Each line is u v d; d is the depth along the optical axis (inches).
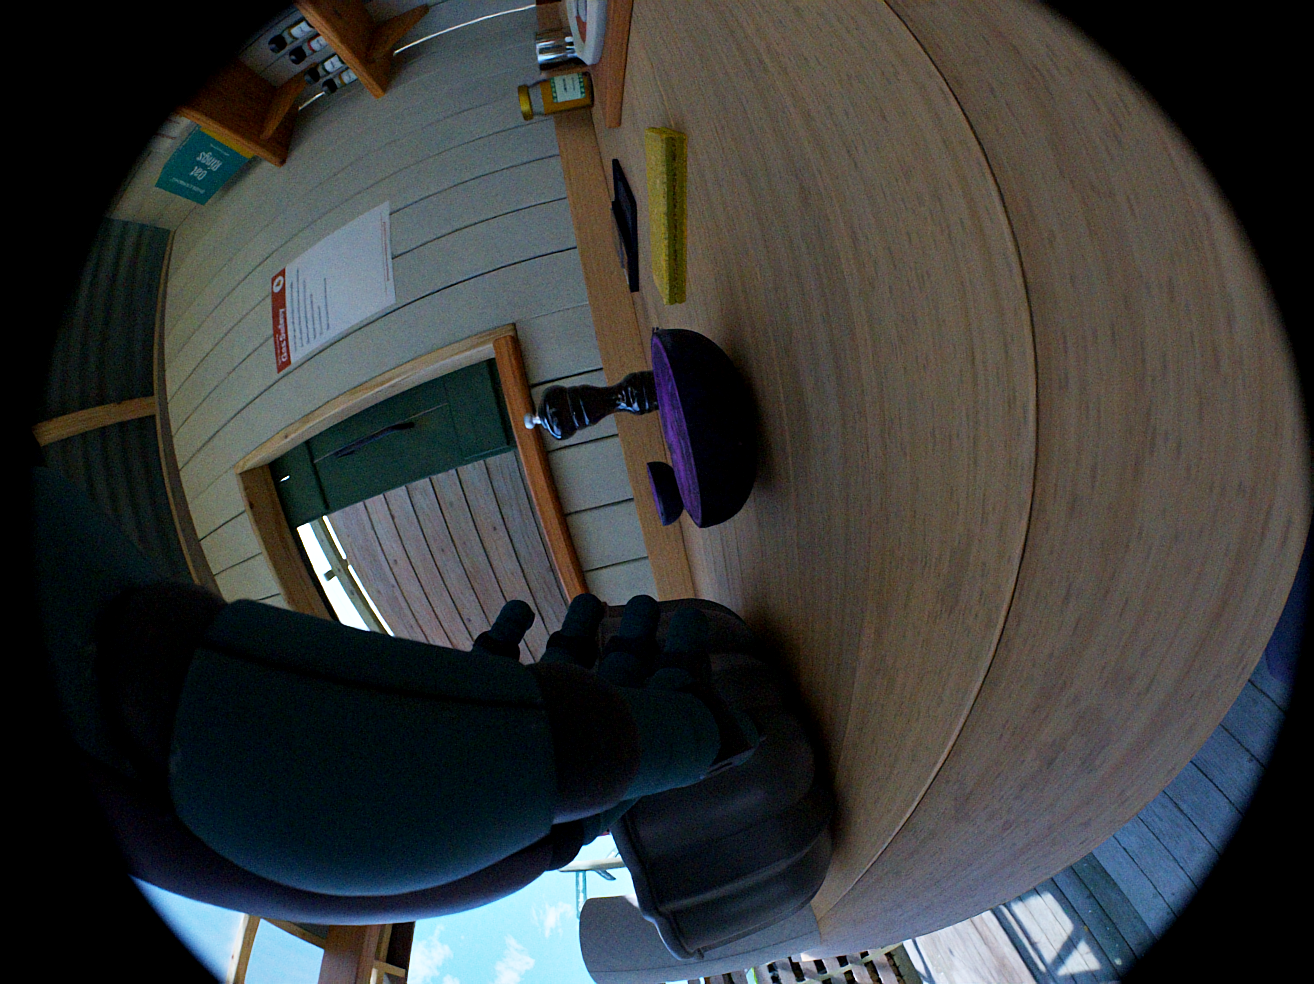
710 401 5.03
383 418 20.94
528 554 53.64
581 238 15.70
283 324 13.26
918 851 2.63
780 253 3.42
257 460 15.80
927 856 2.43
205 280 8.34
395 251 14.05
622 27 3.04
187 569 16.48
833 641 4.86
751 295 4.57
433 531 49.95
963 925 22.68
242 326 11.92
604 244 16.02
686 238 6.25
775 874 4.11
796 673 6.77
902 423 2.60
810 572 5.26
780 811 4.53
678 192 5.20
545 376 18.56
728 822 4.29
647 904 3.33
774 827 4.36
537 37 5.80
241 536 16.82
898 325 2.24
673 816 4.22
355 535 47.45
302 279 12.59
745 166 3.14
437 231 14.27
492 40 7.73
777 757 4.86
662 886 3.66
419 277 15.09
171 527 14.37
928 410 2.26
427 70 7.80
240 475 15.47
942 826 2.30
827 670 5.22
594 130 13.05
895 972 30.45
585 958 6.67
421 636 55.03
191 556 15.39
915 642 2.95
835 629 4.73
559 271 16.68
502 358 16.79
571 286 17.10
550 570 54.80
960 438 2.01
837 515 4.11
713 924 3.59
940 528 2.43
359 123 8.46
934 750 2.63
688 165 4.63
